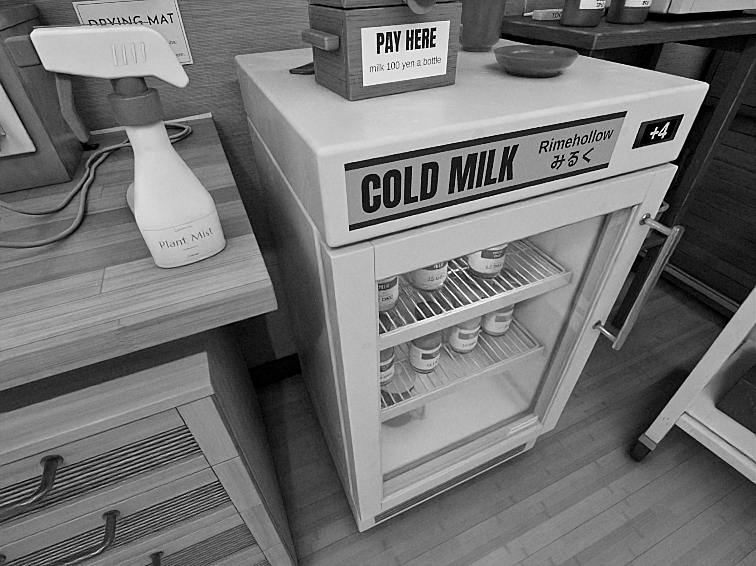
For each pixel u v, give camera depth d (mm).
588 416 1057
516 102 382
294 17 675
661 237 1081
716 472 930
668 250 501
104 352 303
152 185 308
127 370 383
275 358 1126
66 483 380
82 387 368
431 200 365
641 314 1353
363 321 417
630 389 1119
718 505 873
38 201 463
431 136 327
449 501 900
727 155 1160
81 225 416
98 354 302
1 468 331
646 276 1160
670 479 921
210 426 407
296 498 913
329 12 376
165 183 311
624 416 1054
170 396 358
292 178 425
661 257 511
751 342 960
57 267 357
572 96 395
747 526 837
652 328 1300
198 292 325
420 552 822
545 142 381
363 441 561
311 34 392
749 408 765
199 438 411
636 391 1113
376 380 488
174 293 324
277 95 424
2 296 327
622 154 438
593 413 1064
